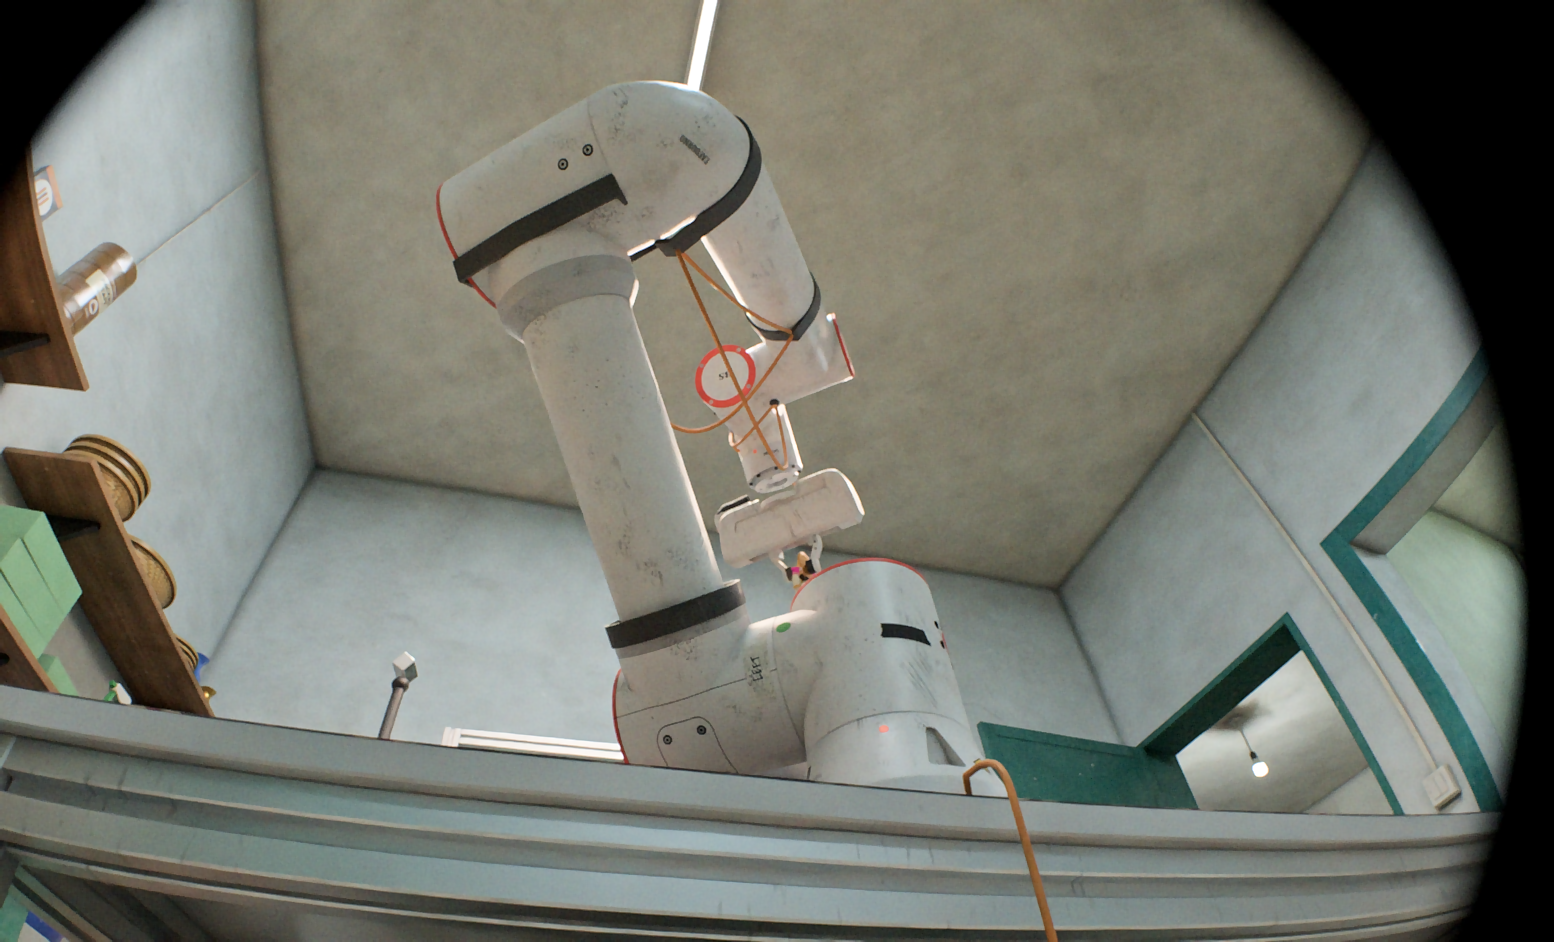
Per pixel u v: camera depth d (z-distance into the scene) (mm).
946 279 2445
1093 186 2189
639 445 535
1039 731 2758
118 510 1438
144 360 1695
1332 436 2176
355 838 324
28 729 300
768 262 631
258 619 2457
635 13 1855
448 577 2782
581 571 2962
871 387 2767
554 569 2935
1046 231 2308
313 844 308
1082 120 2040
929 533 3334
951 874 368
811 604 546
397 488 3038
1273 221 2223
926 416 2864
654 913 321
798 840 358
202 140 1716
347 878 302
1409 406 1887
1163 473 2976
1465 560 2664
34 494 1326
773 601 3101
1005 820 378
